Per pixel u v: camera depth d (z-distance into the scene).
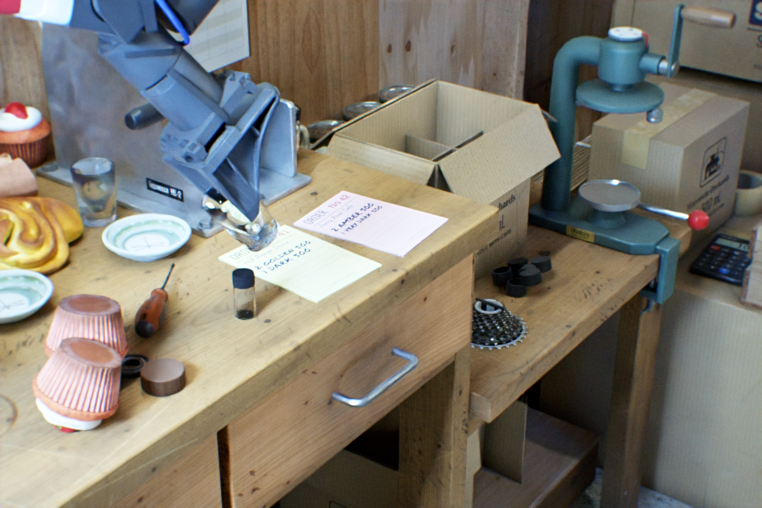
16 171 1.513
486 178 1.795
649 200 2.294
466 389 1.662
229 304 1.321
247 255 1.411
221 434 1.233
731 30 2.558
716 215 2.437
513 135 1.860
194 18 1.132
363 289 1.349
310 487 2.042
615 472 2.281
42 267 1.365
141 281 1.363
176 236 1.431
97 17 1.060
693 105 2.376
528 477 2.274
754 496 2.343
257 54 2.064
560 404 2.533
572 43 1.960
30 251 1.357
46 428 1.133
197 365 1.221
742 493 2.356
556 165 2.058
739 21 2.542
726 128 2.336
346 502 2.006
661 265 2.014
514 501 2.216
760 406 2.257
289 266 1.389
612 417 2.235
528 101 3.093
